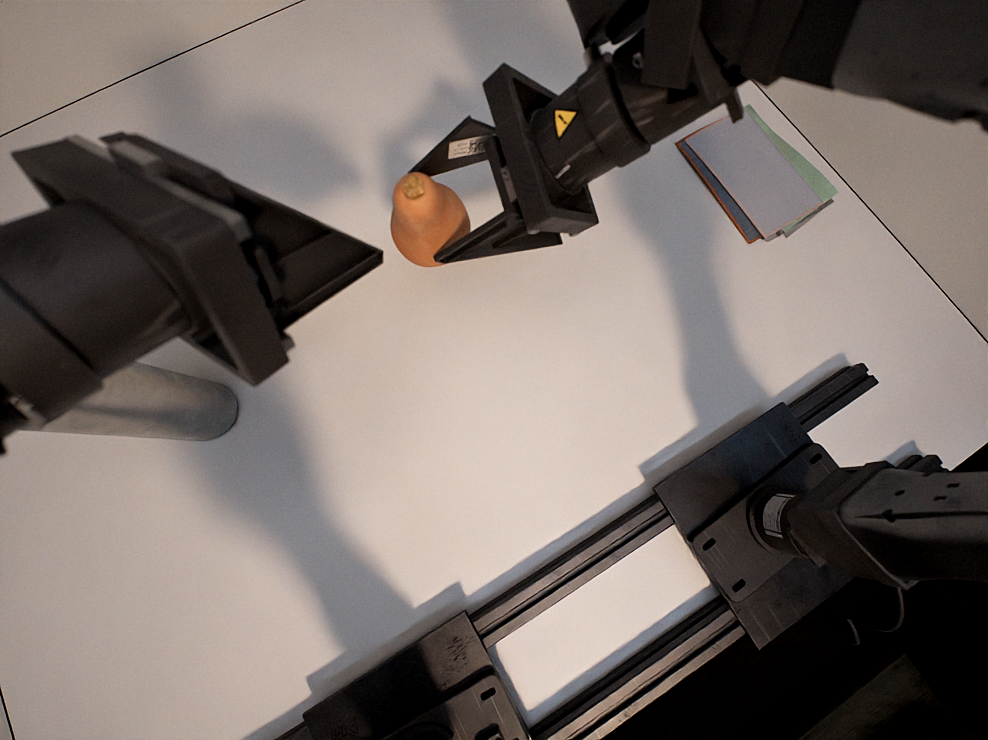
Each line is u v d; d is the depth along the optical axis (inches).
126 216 4.79
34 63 21.07
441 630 15.63
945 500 8.58
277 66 23.89
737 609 15.78
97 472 18.42
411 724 14.56
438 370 19.52
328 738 14.78
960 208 18.14
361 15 24.81
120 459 18.55
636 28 8.53
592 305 20.28
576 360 19.62
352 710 15.00
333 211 21.56
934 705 38.79
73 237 4.81
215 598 17.19
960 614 47.79
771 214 20.84
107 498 18.15
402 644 16.78
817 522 11.94
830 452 18.57
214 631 16.89
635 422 18.92
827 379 19.12
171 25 22.81
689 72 6.91
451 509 18.04
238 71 23.82
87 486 18.27
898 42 4.50
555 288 20.50
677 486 16.87
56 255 4.66
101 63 22.57
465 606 17.12
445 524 17.89
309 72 23.77
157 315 5.51
